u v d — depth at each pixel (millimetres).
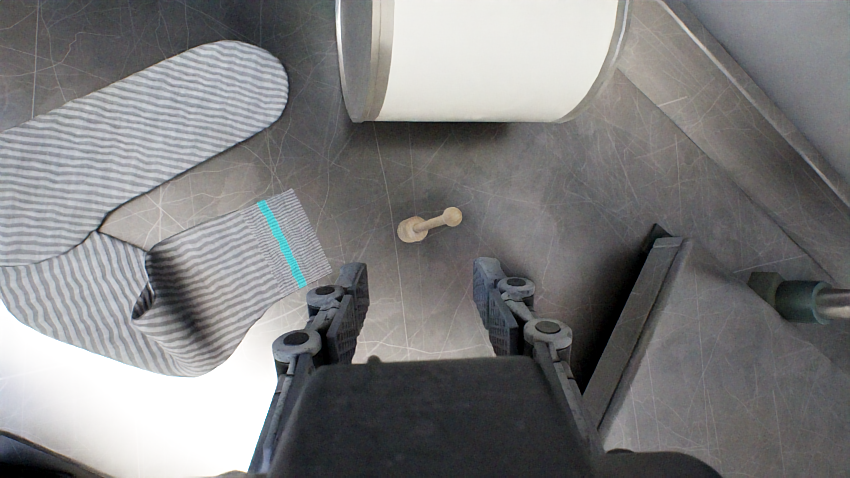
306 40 331
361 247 337
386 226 345
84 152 273
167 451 284
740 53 385
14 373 259
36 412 261
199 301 289
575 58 269
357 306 180
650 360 350
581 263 410
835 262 515
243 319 301
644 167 445
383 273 342
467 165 373
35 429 261
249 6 318
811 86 377
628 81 443
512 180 388
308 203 325
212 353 285
